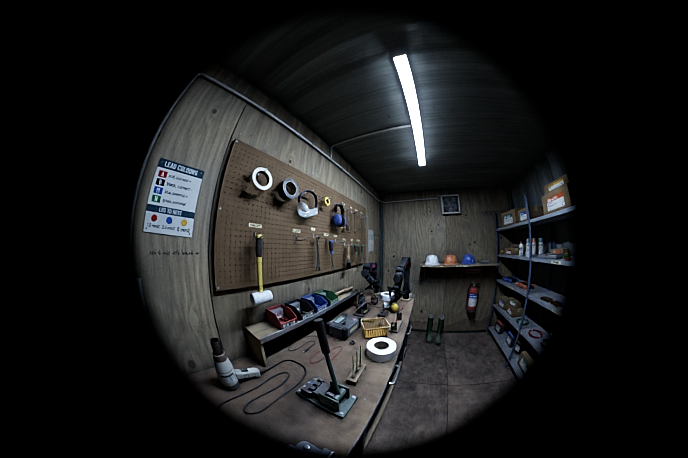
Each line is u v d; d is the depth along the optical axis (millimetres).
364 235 1840
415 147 1250
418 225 2282
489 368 819
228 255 498
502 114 546
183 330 258
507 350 851
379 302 1415
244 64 350
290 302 790
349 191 1565
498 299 1469
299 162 918
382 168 1728
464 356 1193
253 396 260
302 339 733
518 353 694
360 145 1290
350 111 850
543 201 640
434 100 669
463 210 1965
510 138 720
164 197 254
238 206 547
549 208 567
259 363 451
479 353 1136
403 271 1203
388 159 1486
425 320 2050
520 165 1003
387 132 1064
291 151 847
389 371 487
